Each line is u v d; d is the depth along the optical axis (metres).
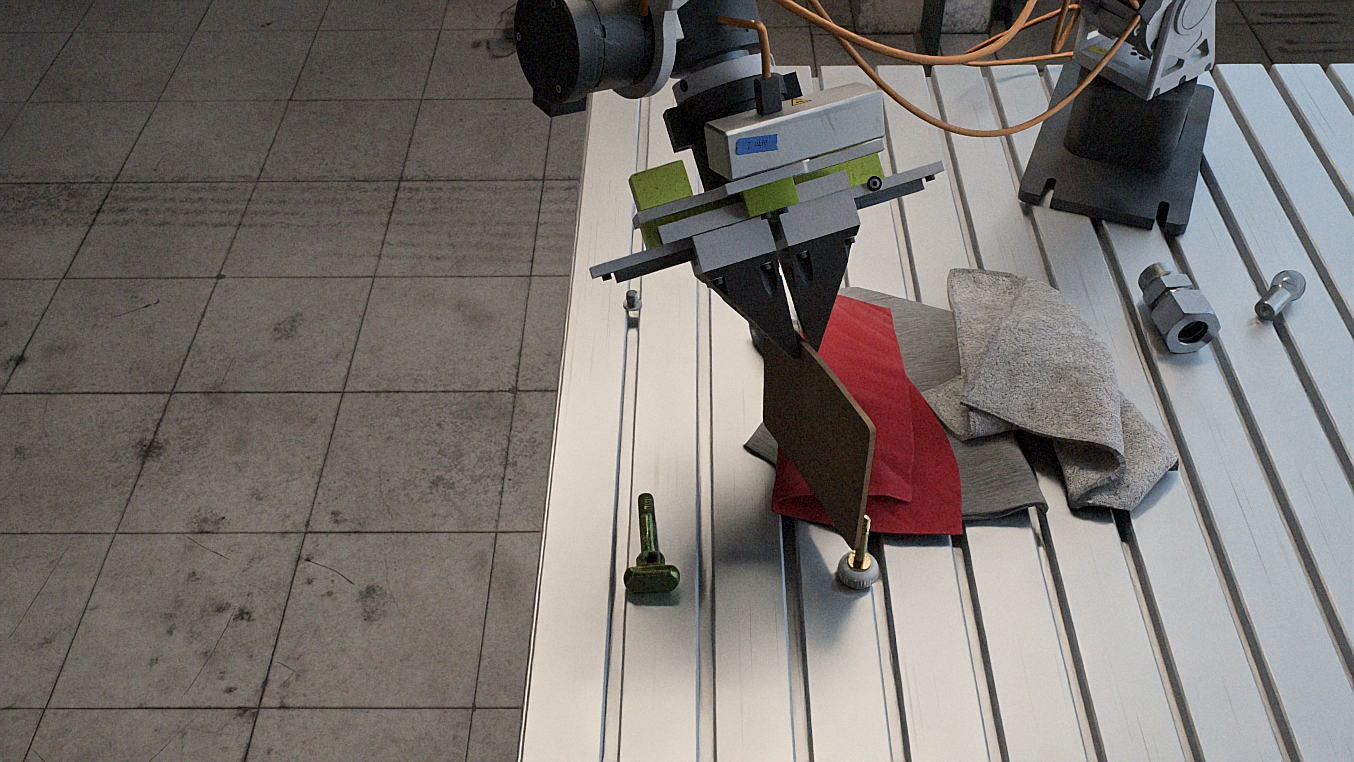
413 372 2.154
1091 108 1.005
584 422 0.845
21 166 2.592
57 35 2.965
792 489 0.780
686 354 0.891
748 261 0.698
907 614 0.734
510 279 2.324
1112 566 0.757
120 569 1.865
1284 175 1.033
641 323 0.914
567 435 0.837
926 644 0.720
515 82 2.800
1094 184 1.010
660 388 0.867
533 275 2.331
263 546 1.893
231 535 1.908
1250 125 1.085
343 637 1.778
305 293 2.302
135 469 2.005
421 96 2.763
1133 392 0.860
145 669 1.744
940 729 0.682
